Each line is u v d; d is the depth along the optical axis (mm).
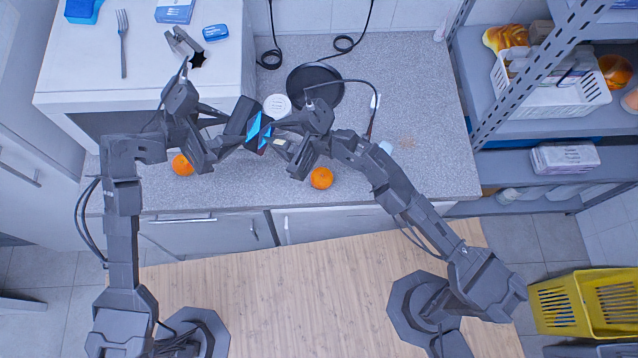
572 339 1746
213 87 842
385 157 642
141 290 624
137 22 910
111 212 566
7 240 1740
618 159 1528
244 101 687
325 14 1194
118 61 865
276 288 1077
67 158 1023
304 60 1208
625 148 1547
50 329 1740
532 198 1872
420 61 1211
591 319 1772
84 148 1106
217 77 851
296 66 1198
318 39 1241
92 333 613
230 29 904
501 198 1850
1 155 891
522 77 875
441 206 1112
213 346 1002
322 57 1213
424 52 1225
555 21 760
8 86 825
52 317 1760
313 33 1267
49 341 1721
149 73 853
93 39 888
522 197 1866
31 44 903
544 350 1706
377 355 1013
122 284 613
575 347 1509
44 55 948
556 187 1821
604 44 1222
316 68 1177
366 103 1148
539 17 1252
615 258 1733
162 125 591
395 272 1097
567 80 1111
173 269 1094
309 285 1081
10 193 1107
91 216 1032
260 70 1191
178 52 823
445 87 1173
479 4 1189
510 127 1100
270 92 1160
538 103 1130
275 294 1071
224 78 850
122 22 909
